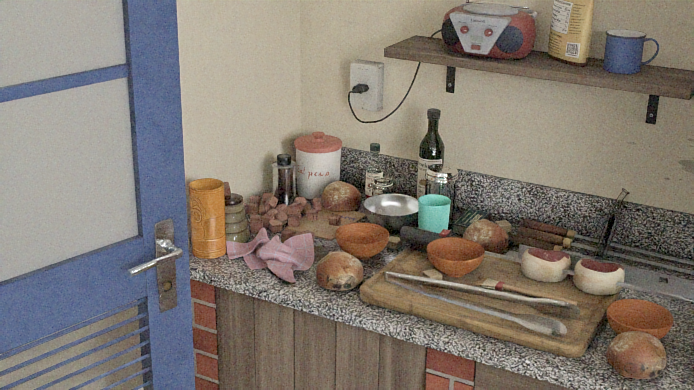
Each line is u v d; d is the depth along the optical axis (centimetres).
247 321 205.9
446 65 210.9
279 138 248.3
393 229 220.5
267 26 233.3
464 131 232.9
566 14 202.8
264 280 199.4
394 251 214.0
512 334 176.3
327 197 233.3
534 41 209.2
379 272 198.4
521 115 224.3
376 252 207.1
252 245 209.6
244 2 222.9
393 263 202.6
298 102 253.3
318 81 249.3
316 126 254.0
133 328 209.7
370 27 236.7
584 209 221.6
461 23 207.4
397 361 189.2
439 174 219.3
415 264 202.3
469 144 233.4
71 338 192.5
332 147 237.8
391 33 234.4
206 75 215.4
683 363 171.1
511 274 198.5
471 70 227.0
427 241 206.1
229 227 213.8
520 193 228.3
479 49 206.8
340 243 207.0
